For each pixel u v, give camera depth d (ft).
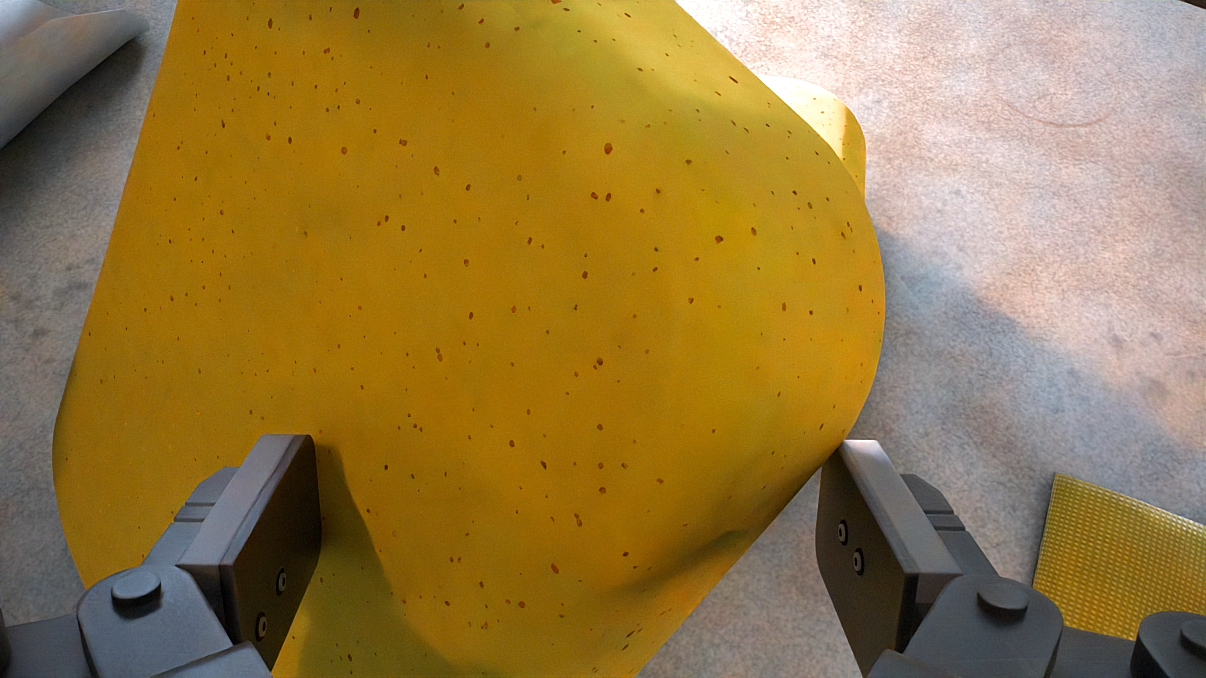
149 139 0.611
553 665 0.429
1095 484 0.980
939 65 1.341
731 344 0.354
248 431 0.551
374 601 0.481
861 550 0.425
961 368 1.059
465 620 0.435
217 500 0.417
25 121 1.216
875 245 0.443
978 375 1.054
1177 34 1.377
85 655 0.338
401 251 0.446
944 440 1.009
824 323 0.396
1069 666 0.340
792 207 0.390
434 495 0.443
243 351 0.549
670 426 0.359
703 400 0.356
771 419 0.378
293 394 0.517
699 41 0.468
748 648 0.888
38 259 1.150
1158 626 0.335
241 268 0.544
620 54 0.388
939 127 1.272
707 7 1.415
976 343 1.078
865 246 0.433
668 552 0.395
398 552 0.465
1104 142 1.255
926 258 1.147
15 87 1.162
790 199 0.391
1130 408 1.030
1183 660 0.319
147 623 0.334
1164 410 1.029
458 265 0.420
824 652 0.885
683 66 0.416
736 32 1.382
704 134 0.372
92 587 0.353
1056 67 1.338
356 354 0.476
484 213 0.406
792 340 0.376
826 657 0.883
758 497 0.420
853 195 0.441
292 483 0.453
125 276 0.648
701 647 0.888
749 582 0.923
